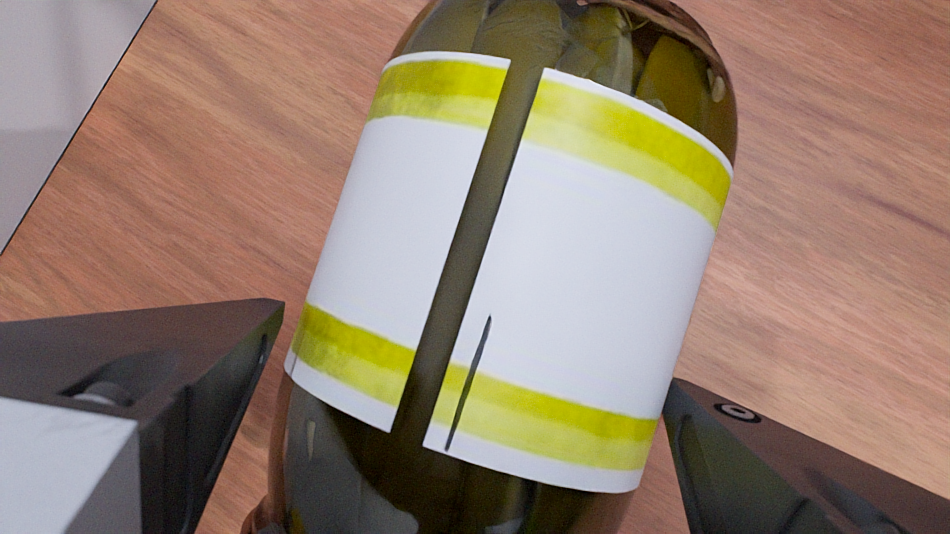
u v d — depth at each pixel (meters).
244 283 0.193
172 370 0.083
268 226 0.194
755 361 0.175
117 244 0.199
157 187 0.199
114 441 0.061
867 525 0.080
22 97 0.180
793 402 0.173
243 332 0.103
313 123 0.195
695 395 0.124
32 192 0.201
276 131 0.196
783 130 0.179
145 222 0.198
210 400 0.088
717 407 0.119
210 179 0.197
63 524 0.053
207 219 0.196
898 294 0.172
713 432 0.111
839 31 0.180
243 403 0.111
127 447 0.062
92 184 0.201
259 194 0.195
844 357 0.173
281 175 0.195
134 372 0.083
